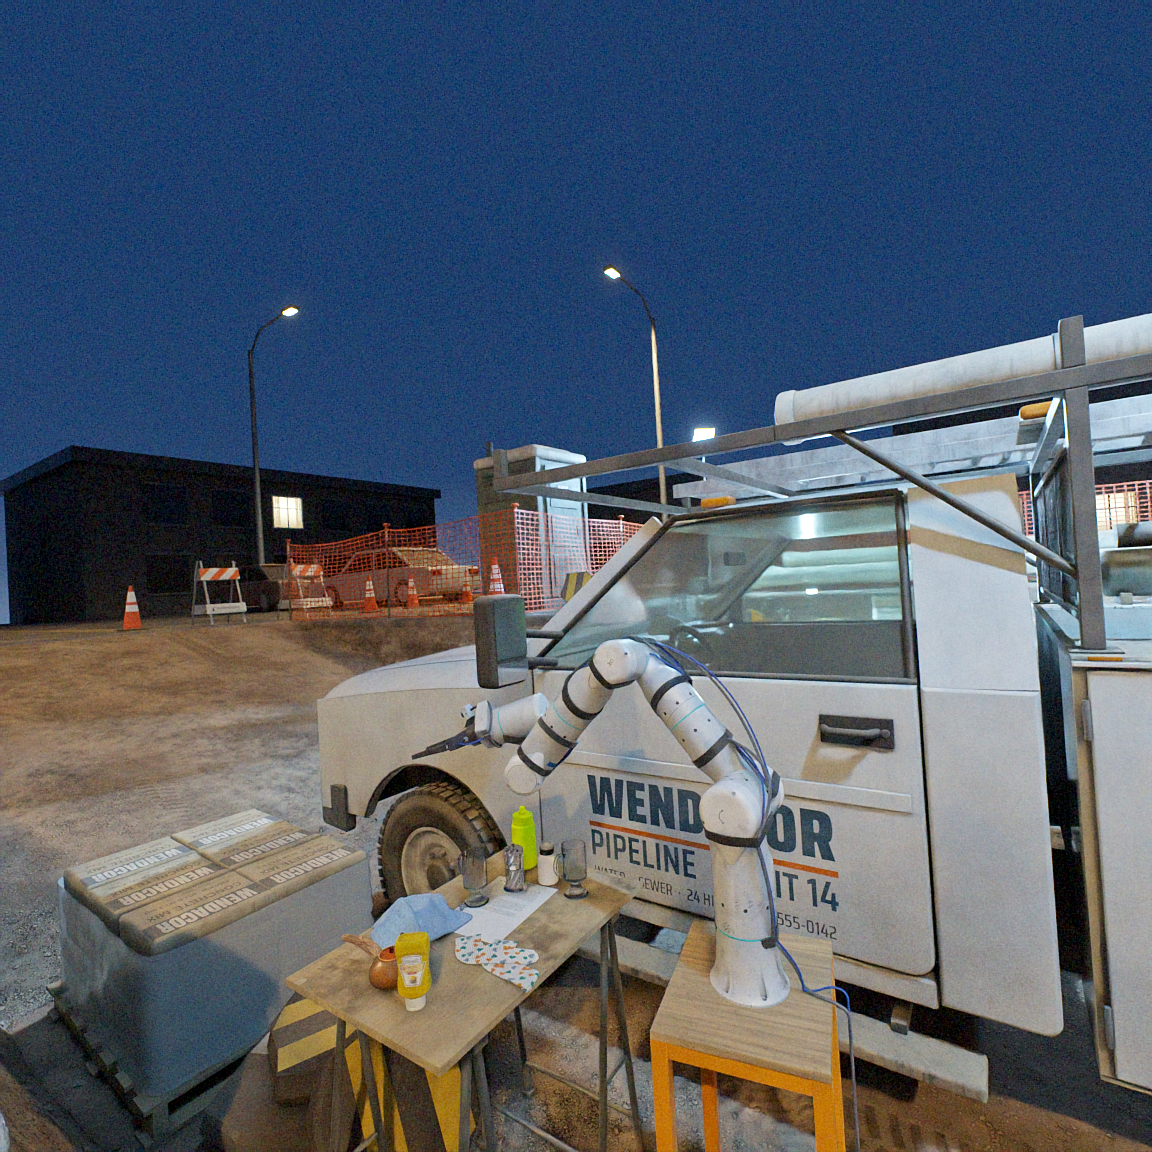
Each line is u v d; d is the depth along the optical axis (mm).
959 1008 1577
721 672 1943
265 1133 1712
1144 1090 1369
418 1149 1659
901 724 1639
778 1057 1067
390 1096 1681
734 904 1220
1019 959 1502
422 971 1303
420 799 2758
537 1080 2087
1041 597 2959
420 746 2746
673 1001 1224
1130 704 1351
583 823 2239
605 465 2207
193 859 2625
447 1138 1709
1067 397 1463
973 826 1551
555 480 2338
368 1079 1537
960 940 1572
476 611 2085
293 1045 1902
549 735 1464
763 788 1231
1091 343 1619
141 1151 1904
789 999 1210
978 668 1553
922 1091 1953
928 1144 1774
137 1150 1908
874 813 1681
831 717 1733
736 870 1217
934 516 1690
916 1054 1602
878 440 2889
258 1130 1721
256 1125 1738
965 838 1561
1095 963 1412
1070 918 1851
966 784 1557
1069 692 1502
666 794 2043
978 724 1540
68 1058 2321
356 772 3019
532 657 2239
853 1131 1829
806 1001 1201
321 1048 1882
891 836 1658
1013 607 1540
